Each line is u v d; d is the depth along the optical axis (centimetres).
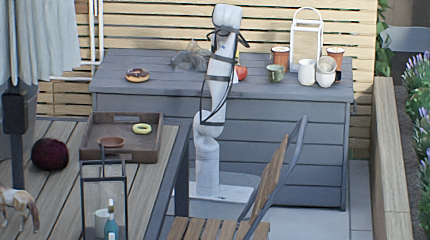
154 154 414.2
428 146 506.8
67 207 381.7
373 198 557.8
